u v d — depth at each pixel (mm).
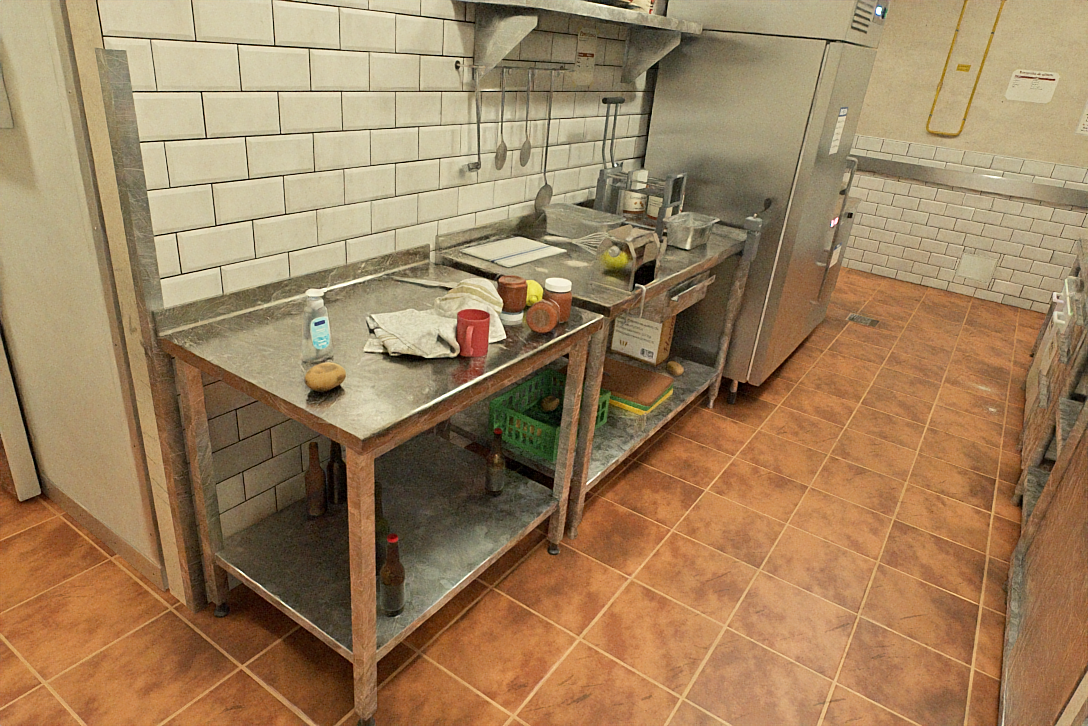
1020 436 3373
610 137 3178
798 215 3071
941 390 3978
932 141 5609
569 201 3050
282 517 2085
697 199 3304
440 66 2163
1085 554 1559
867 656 2113
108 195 1564
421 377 1581
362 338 1745
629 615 2175
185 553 1928
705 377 3310
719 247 2837
